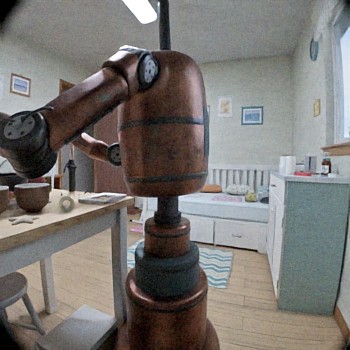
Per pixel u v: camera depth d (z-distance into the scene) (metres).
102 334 0.859
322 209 1.213
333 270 1.198
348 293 1.057
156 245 0.784
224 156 3.285
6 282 0.749
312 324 1.145
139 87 0.599
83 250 2.195
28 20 2.002
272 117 3.018
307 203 1.242
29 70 2.494
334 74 1.543
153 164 0.671
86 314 0.976
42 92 2.728
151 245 0.796
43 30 2.261
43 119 0.377
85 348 0.770
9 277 0.789
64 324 0.887
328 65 1.576
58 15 2.028
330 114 1.597
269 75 2.998
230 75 3.192
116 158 0.934
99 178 3.940
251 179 3.118
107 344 0.885
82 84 0.467
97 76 0.493
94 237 2.593
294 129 2.803
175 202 0.839
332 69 1.567
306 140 2.199
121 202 0.936
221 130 3.281
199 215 2.479
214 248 2.360
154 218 0.846
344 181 1.154
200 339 0.791
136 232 2.834
